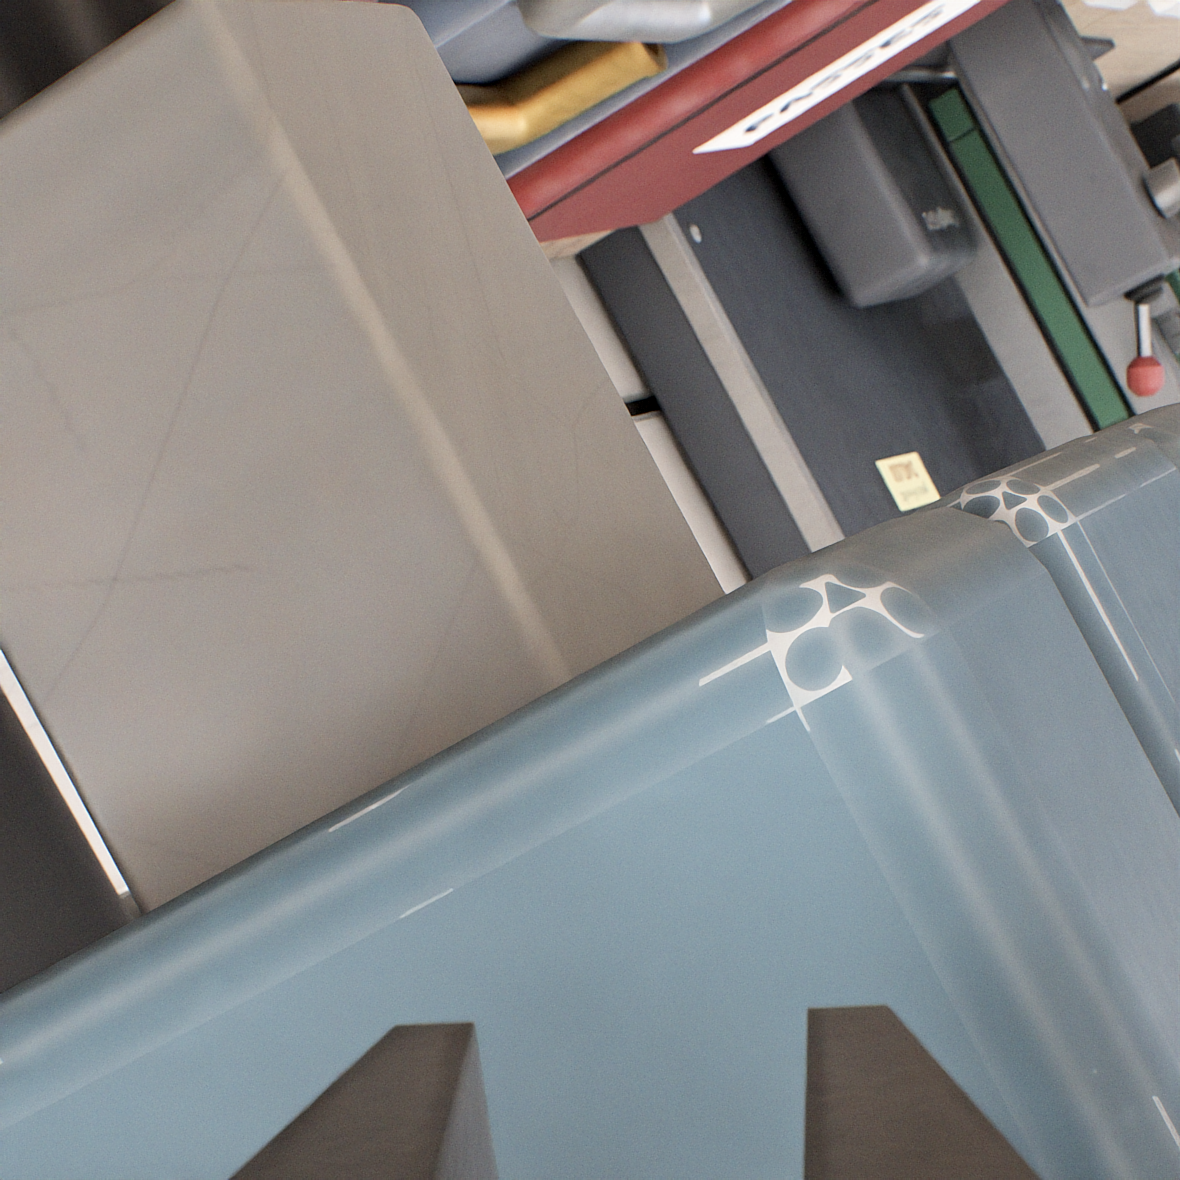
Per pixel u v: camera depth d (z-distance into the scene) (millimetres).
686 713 100
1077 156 1523
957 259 1581
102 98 128
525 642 126
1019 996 98
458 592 127
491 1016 103
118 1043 108
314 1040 106
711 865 100
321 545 128
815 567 101
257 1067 107
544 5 846
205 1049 107
